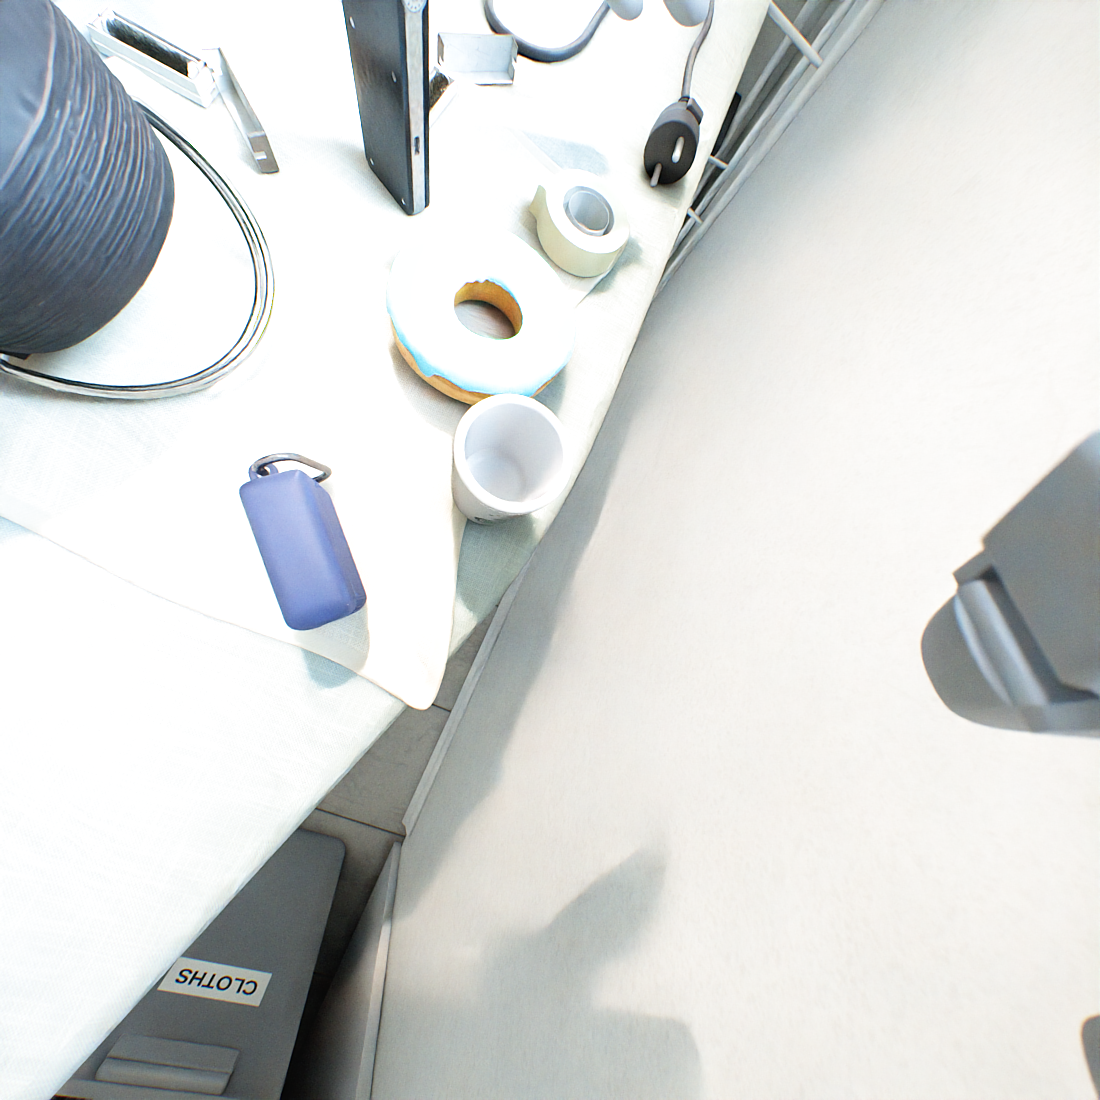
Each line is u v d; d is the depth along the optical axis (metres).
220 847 0.153
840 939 0.156
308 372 0.188
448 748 0.927
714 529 0.362
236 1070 0.443
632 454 0.686
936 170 0.311
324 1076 0.595
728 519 0.349
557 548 0.864
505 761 0.568
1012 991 0.117
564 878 0.328
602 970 0.252
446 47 0.225
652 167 0.265
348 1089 0.488
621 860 0.280
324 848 0.831
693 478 0.443
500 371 0.179
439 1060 0.372
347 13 0.154
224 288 0.183
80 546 0.154
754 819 0.209
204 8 0.200
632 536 0.524
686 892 0.224
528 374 0.185
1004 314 0.211
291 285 0.192
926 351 0.244
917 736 0.163
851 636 0.206
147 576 0.158
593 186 0.229
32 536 0.152
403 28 0.141
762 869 0.194
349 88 0.217
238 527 0.171
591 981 0.256
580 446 0.225
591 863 0.307
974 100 0.308
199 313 0.179
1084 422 0.161
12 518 0.149
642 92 0.283
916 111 0.374
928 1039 0.127
